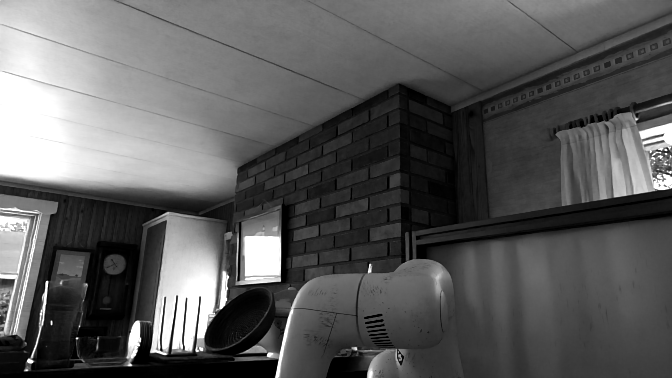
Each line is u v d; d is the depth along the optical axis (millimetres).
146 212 4249
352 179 2105
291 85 2016
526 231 988
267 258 2560
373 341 480
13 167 3277
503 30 1604
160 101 2202
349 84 1996
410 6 1491
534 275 994
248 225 2796
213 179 3447
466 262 1135
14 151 2947
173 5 1517
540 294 976
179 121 2424
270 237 2564
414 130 1981
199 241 3782
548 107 1791
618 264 871
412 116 1981
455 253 1167
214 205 4267
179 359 942
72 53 1816
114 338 898
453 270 1161
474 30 1607
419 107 2026
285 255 2445
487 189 1941
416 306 459
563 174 1582
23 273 3655
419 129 1995
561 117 1741
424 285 472
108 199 4070
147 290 3709
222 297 3755
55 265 3711
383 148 1972
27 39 1732
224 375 980
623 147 1447
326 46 1721
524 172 1819
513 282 1028
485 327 1059
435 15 1532
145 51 1785
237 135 2593
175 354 967
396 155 1906
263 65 1861
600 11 1500
